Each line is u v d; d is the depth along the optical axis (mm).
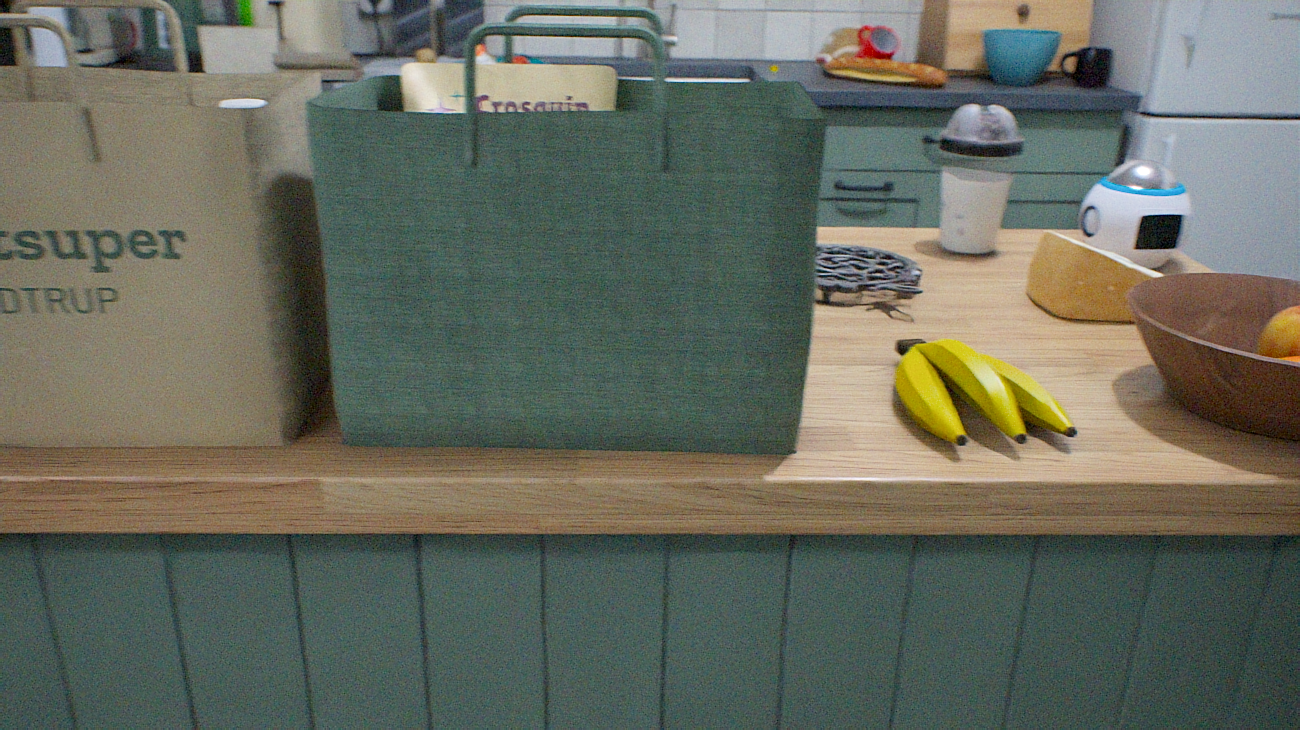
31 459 741
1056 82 2641
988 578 817
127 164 686
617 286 722
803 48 2977
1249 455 784
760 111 857
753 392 749
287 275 742
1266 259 2614
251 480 724
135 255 710
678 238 711
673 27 2884
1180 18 2395
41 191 689
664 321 732
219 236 707
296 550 790
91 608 804
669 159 689
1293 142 2508
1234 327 940
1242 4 2387
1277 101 2470
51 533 779
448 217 705
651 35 657
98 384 742
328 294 734
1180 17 2394
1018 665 849
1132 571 818
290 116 754
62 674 826
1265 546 813
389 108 858
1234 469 762
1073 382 908
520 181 694
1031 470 755
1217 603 832
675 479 734
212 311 727
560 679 841
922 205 2567
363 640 822
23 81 835
